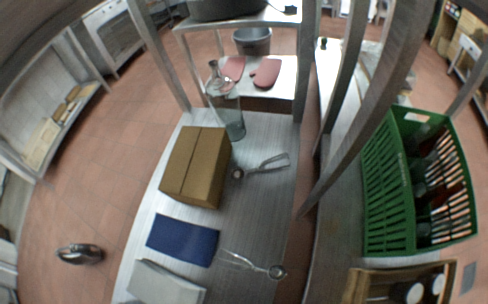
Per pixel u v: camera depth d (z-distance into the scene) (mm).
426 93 931
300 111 651
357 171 550
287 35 1571
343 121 678
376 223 373
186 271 446
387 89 119
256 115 761
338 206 498
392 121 367
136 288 371
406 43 81
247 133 714
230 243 489
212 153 533
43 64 976
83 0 235
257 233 496
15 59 124
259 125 728
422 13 58
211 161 518
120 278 425
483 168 458
